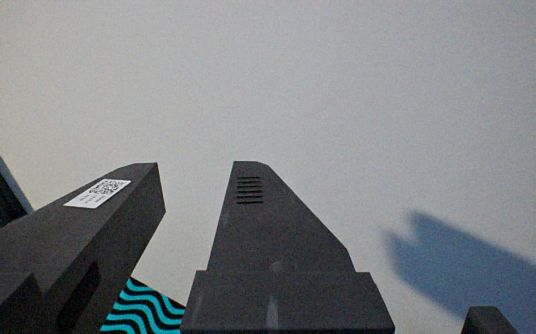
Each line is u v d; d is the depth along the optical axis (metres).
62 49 0.206
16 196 0.433
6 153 0.358
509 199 0.129
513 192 0.126
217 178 0.208
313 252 0.073
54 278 0.066
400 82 0.122
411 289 0.184
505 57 0.103
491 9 0.098
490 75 0.108
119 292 0.093
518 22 0.097
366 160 0.149
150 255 0.335
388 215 0.161
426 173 0.139
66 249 0.075
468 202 0.137
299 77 0.140
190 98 0.178
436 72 0.115
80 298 0.073
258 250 0.073
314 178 0.170
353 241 0.183
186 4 0.145
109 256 0.088
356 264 0.194
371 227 0.171
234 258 0.071
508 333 0.051
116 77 0.197
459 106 0.118
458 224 0.146
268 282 0.055
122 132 0.228
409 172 0.142
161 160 0.226
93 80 0.209
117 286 0.092
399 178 0.146
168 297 0.383
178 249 0.295
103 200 0.097
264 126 0.165
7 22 0.216
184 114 0.188
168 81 0.178
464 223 0.144
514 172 0.122
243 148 0.181
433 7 0.104
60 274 0.067
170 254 0.310
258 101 0.158
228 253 0.073
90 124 0.242
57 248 0.076
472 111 0.117
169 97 0.185
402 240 0.166
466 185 0.134
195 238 0.268
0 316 0.052
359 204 0.166
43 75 0.233
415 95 0.122
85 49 0.195
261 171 0.116
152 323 0.357
